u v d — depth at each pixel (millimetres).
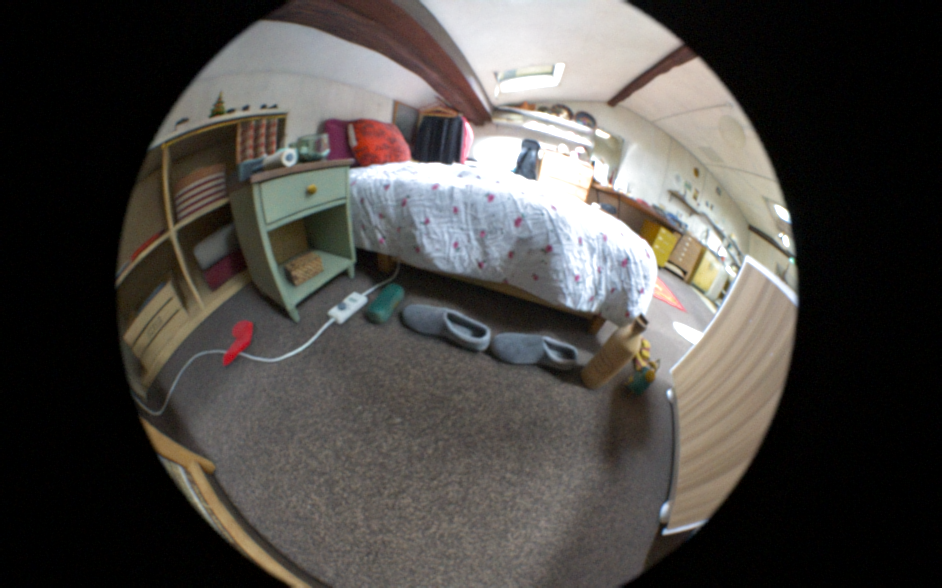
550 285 484
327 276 591
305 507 128
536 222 465
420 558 102
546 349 479
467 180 686
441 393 425
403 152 1294
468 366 498
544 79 1269
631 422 341
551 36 408
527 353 492
